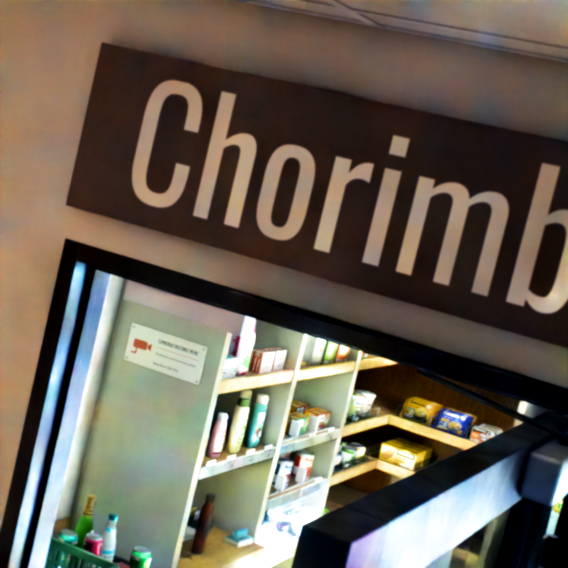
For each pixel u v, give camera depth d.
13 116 2.265
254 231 2.024
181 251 2.111
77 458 4.158
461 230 1.874
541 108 1.848
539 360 1.846
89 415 4.155
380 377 6.177
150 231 2.138
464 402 5.990
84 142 2.168
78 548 3.618
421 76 1.929
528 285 1.829
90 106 2.163
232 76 2.044
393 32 1.950
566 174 1.806
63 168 2.217
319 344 4.809
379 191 1.931
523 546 1.750
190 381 4.009
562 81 1.835
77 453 4.150
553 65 1.841
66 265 2.210
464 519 1.293
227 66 2.076
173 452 4.039
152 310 4.077
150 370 4.079
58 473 2.332
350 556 0.953
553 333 1.813
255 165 2.024
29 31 2.251
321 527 0.970
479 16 1.604
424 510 1.129
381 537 1.019
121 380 4.127
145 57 2.116
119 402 4.129
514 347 1.863
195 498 4.727
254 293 2.051
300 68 2.018
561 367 1.832
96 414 4.168
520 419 1.692
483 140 1.860
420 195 1.902
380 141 1.931
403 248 1.913
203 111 2.067
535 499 1.520
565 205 1.807
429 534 1.170
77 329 2.258
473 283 1.865
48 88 2.232
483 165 1.860
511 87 1.868
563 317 1.807
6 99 2.272
